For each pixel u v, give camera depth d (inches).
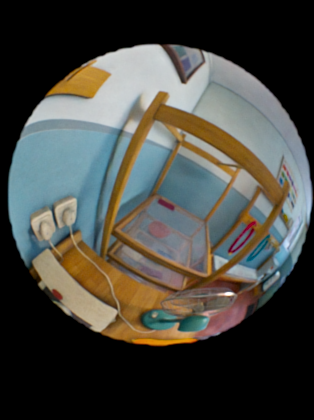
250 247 11.22
